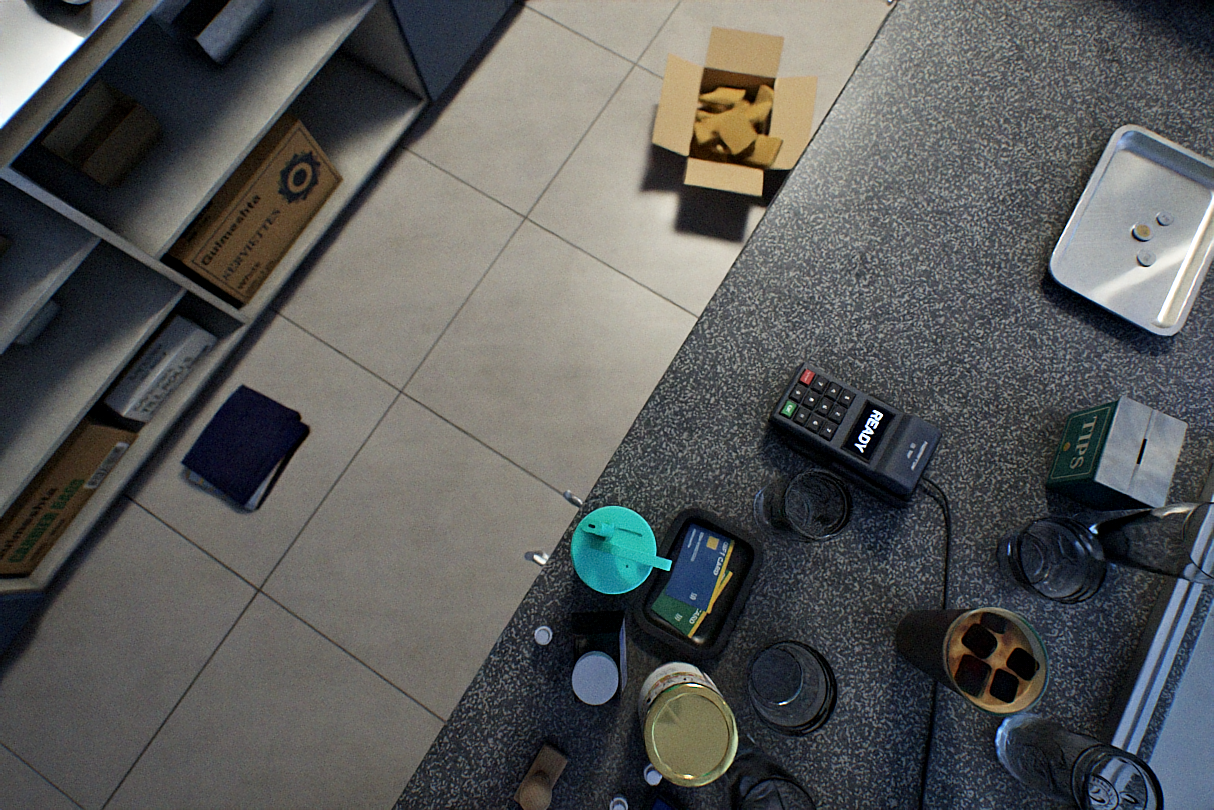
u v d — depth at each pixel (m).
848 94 0.915
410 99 1.874
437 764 0.721
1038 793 0.711
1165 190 0.874
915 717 0.729
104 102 1.376
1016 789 0.712
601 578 0.538
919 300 0.844
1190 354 0.824
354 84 1.887
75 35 1.005
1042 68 0.923
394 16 1.588
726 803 0.711
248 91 1.466
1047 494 0.786
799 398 0.766
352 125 1.856
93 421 1.538
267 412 1.751
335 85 1.887
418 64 1.737
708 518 0.764
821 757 0.720
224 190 1.517
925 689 0.736
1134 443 0.709
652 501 0.786
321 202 1.785
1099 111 0.906
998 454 0.797
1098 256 0.853
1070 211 0.871
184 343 1.614
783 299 0.845
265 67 1.480
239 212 1.545
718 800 0.711
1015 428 0.804
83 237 1.232
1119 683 0.736
